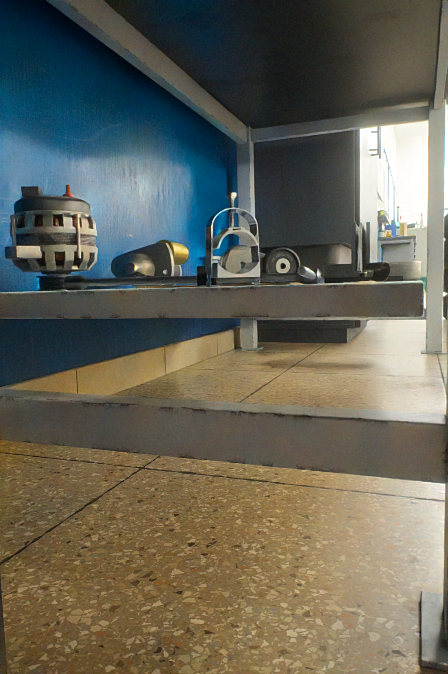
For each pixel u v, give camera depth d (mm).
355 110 1741
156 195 1429
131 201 1307
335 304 394
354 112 1762
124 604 407
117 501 604
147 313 451
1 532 534
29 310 494
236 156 2042
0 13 896
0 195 900
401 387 1203
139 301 452
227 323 1965
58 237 732
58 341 1048
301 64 1363
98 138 1171
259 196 2148
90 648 358
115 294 460
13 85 926
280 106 1682
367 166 2263
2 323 907
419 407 1010
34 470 715
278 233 2136
